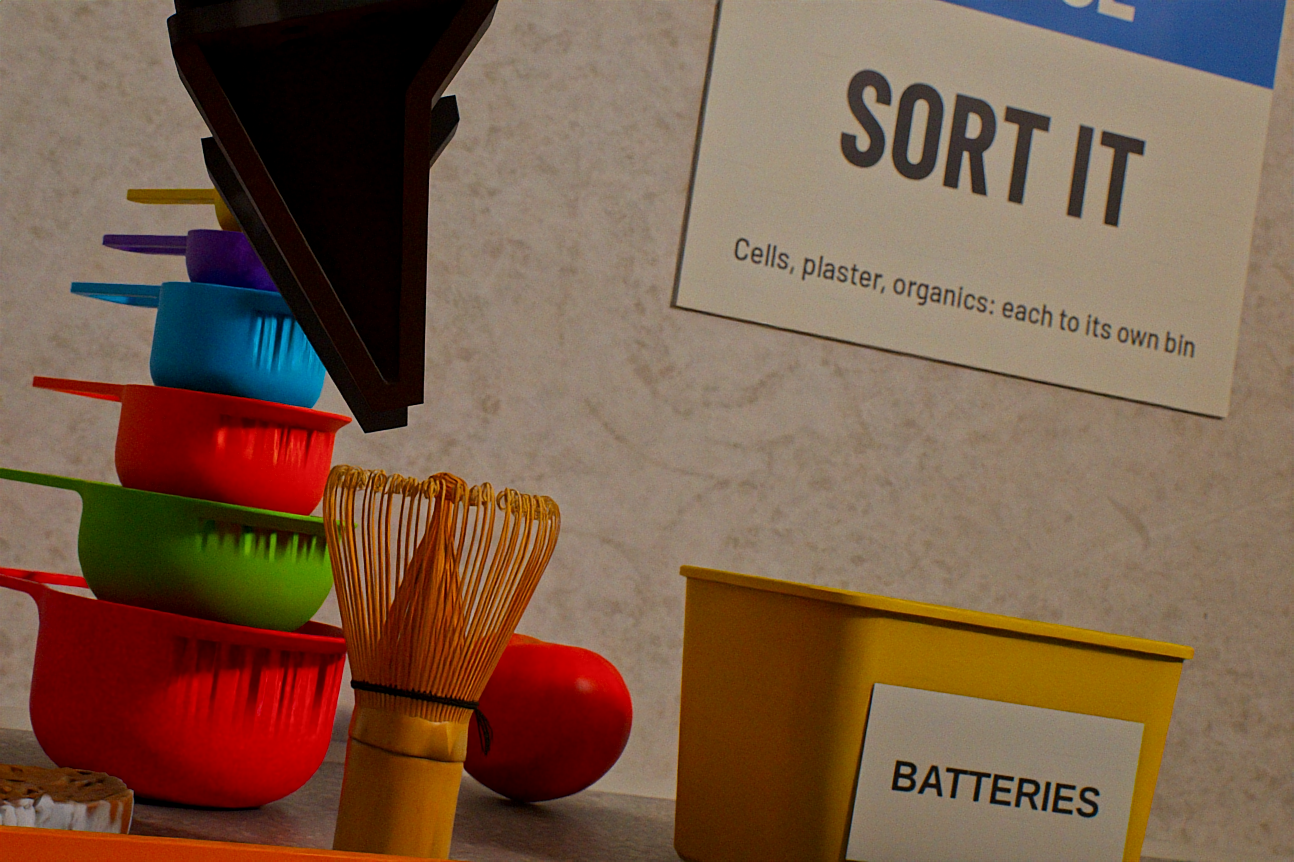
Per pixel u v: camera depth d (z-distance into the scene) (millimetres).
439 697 563
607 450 886
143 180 808
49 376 794
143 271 808
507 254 868
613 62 887
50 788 543
